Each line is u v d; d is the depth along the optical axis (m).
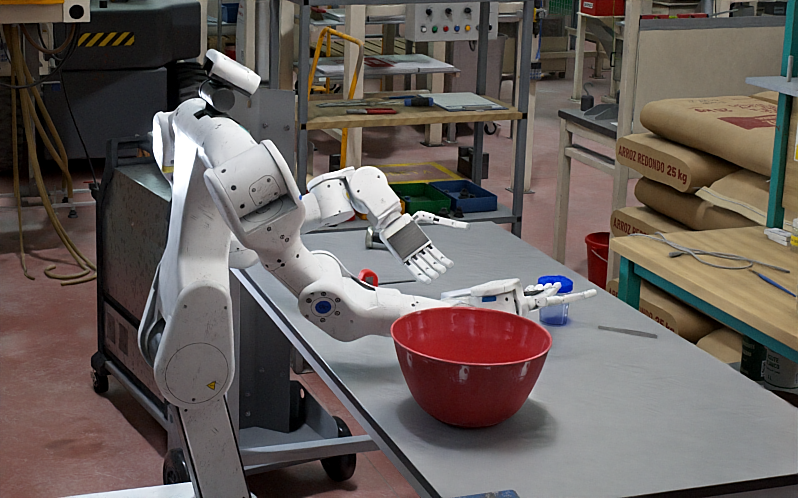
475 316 2.441
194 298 2.496
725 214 3.996
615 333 2.737
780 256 3.093
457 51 8.090
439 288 3.007
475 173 4.960
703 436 2.255
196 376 2.530
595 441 2.231
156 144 2.781
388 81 8.797
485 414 2.230
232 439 2.637
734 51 5.013
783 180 3.292
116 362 4.230
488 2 4.831
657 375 2.518
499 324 2.422
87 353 4.703
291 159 3.619
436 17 6.532
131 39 6.962
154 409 3.923
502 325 2.419
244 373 3.779
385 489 3.724
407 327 2.400
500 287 2.490
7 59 6.346
